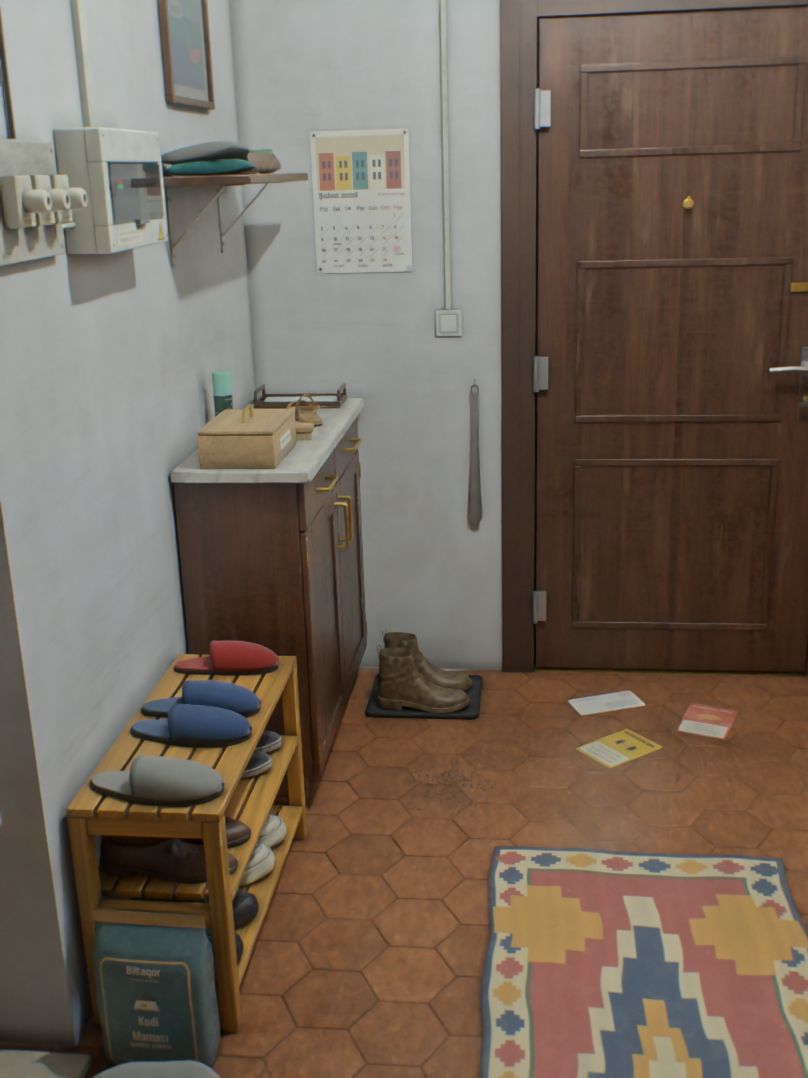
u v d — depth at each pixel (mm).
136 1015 2185
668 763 3323
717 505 3722
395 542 3874
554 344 3625
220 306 3340
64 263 2233
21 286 2047
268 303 3680
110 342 2477
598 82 3385
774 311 3523
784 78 3328
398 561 3893
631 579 3827
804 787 3179
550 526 3803
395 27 3396
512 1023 2319
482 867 2856
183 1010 2168
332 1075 2214
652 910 2663
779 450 3647
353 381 3726
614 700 3717
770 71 3326
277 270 3646
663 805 3107
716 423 3644
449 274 3580
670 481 3715
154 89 2754
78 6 2255
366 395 3735
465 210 3529
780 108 3352
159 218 2516
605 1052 2242
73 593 2284
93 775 2333
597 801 3136
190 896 2285
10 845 2180
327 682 3231
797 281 3490
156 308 2776
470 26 3373
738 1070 2187
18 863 2190
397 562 3895
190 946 2157
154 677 2774
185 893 2284
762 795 3141
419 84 3436
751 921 2612
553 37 3362
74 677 2291
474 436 3719
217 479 2849
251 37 3448
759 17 3288
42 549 2139
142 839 2382
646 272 3530
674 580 3812
